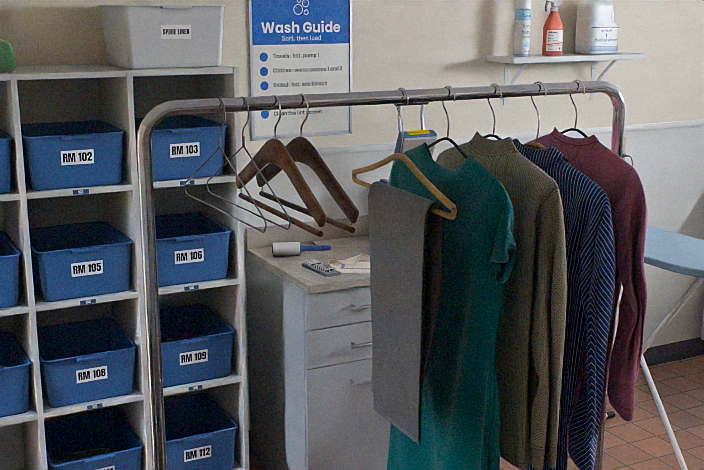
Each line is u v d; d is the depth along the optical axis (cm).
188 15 313.6
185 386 335.0
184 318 368.0
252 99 179.4
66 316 350.4
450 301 203.9
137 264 317.4
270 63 366.3
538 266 195.0
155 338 180.0
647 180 466.0
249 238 375.4
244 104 178.5
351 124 386.8
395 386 205.0
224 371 341.9
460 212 198.8
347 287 333.9
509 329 205.3
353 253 369.5
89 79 336.9
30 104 329.7
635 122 455.4
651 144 462.3
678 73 461.2
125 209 323.1
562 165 204.6
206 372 338.8
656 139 463.1
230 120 326.4
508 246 184.9
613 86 217.6
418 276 191.6
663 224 476.7
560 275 191.0
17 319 332.4
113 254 314.5
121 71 302.4
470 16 402.5
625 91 448.7
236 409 353.0
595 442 209.2
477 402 201.2
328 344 338.1
